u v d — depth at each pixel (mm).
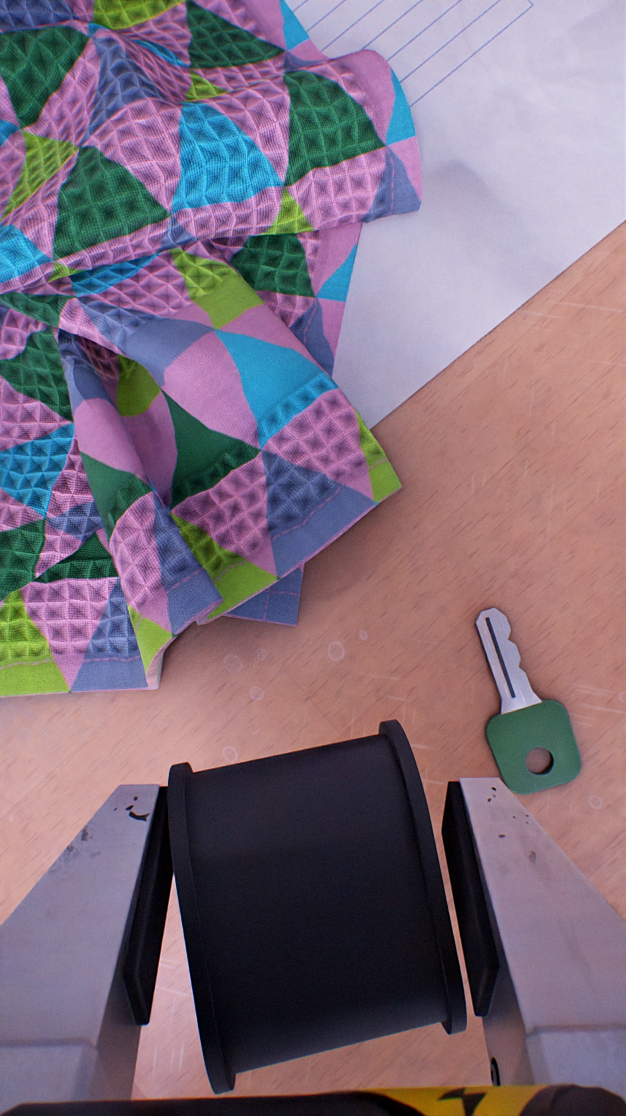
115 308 190
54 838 209
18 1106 62
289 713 207
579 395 210
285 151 190
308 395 194
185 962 203
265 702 208
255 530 193
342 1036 116
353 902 116
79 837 117
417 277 215
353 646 208
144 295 197
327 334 213
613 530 205
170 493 201
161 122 179
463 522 209
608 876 197
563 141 216
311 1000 114
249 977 114
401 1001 116
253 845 116
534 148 216
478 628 203
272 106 188
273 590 207
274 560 191
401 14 223
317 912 116
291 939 115
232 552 194
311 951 115
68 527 203
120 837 117
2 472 213
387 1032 119
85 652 209
